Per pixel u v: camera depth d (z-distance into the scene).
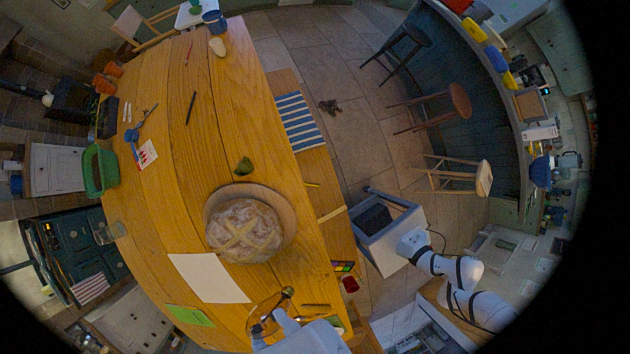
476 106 0.512
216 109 0.372
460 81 0.590
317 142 0.615
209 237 0.199
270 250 0.206
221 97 0.380
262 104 0.373
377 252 0.406
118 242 0.258
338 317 0.185
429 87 0.910
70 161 0.608
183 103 0.380
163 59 0.429
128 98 0.394
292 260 0.275
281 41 1.343
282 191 0.323
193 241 0.286
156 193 0.317
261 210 0.248
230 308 0.212
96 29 0.858
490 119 0.415
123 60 1.275
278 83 0.719
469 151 0.622
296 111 0.642
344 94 1.188
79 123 0.907
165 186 0.323
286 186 0.326
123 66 0.441
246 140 0.352
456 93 0.503
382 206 0.703
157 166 0.336
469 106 0.482
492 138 0.412
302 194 0.320
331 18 1.467
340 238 0.534
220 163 0.340
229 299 0.226
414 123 1.121
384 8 1.642
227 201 0.271
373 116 1.140
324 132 1.112
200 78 0.399
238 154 0.344
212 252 0.279
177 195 0.318
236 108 0.372
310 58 1.282
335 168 1.046
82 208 0.660
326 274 0.257
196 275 0.251
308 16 1.469
